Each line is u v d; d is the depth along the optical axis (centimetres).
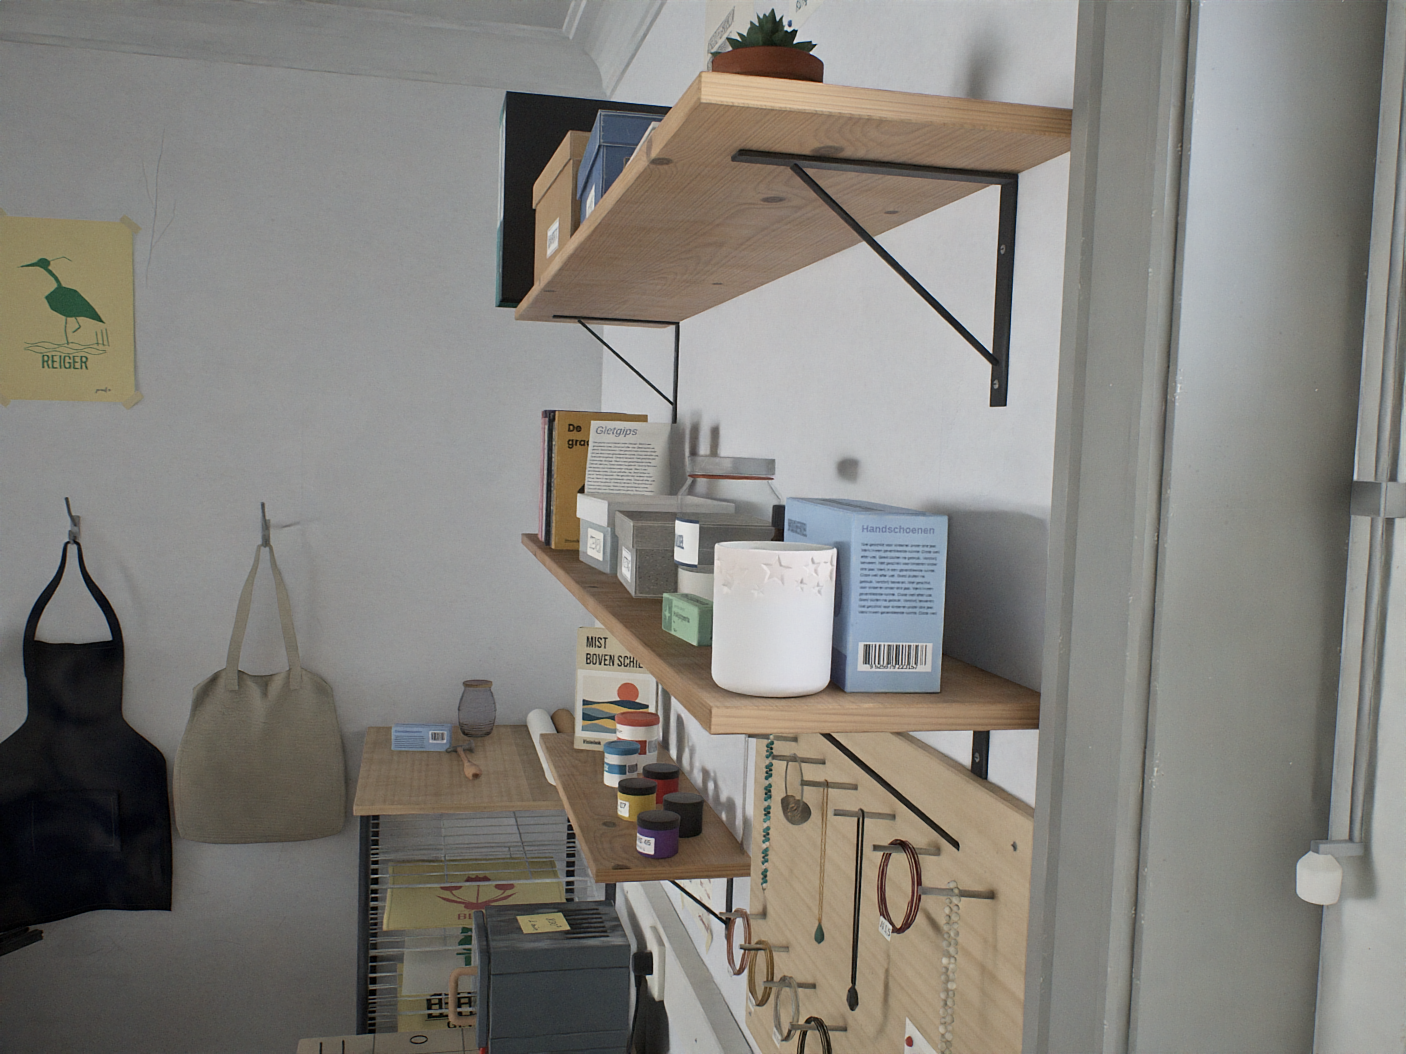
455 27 272.7
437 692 293.3
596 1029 202.8
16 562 271.6
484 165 286.6
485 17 269.7
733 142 85.0
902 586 84.1
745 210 109.1
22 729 272.0
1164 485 72.8
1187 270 71.5
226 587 281.3
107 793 276.9
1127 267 74.8
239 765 282.0
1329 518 74.7
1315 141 72.6
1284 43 71.7
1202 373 72.2
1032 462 88.7
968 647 98.3
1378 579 71.9
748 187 99.4
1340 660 75.6
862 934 115.4
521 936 204.3
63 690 273.4
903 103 77.9
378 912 294.1
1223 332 72.3
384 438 286.4
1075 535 79.4
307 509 283.9
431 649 292.2
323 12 266.6
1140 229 73.7
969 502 98.6
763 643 80.6
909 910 95.3
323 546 285.2
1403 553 71.1
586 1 252.9
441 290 286.6
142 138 270.7
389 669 290.5
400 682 291.3
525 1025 200.2
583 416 187.8
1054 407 85.7
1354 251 73.7
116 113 269.2
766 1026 145.5
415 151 283.1
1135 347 73.5
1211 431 72.6
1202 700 73.8
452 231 286.2
